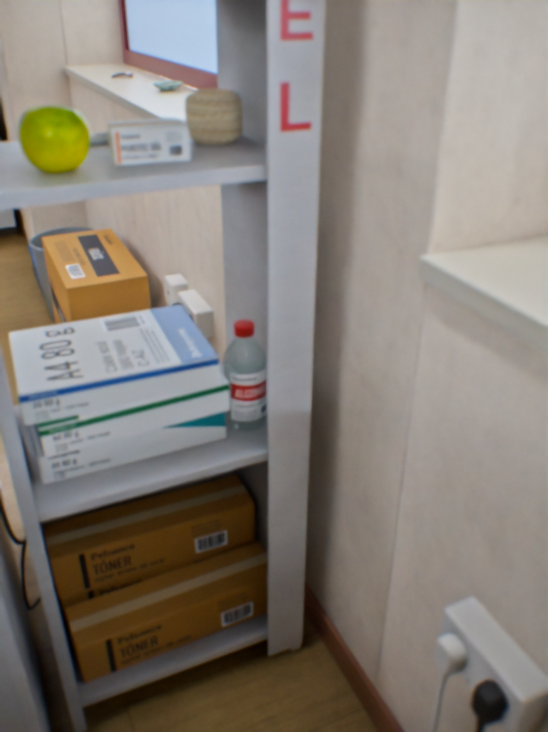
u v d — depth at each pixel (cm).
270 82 82.1
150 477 104.3
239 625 133.1
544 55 75.9
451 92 73.0
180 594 127.2
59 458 101.6
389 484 102.4
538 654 77.8
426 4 72.9
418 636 103.5
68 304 196.1
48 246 224.2
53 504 98.7
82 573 125.6
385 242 90.1
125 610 123.8
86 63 289.5
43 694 126.6
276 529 118.0
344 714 124.9
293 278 96.2
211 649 128.2
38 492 101.0
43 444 98.2
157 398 104.0
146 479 103.8
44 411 97.5
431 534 94.2
